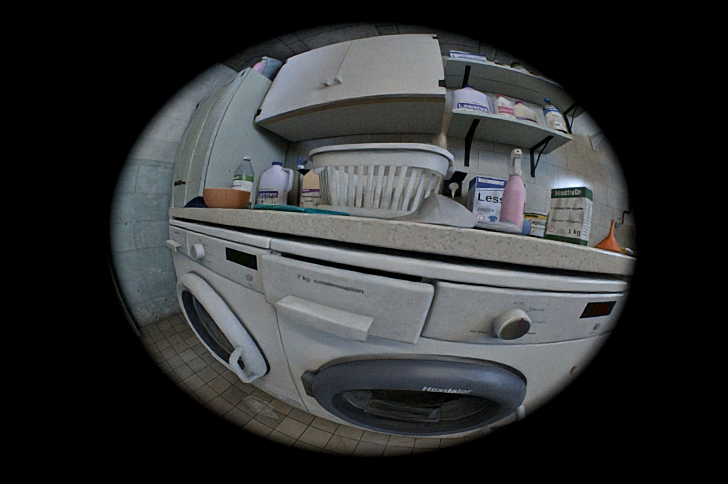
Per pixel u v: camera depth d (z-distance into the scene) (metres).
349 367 0.211
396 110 0.535
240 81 0.411
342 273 0.189
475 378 0.149
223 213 0.268
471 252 0.168
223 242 0.274
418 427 0.215
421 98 0.432
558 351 0.139
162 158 0.521
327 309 0.192
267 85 0.558
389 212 0.422
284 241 0.232
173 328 0.579
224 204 0.383
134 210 0.439
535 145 0.516
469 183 0.627
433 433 0.185
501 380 0.142
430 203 0.288
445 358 0.201
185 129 0.571
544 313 0.145
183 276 0.326
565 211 0.288
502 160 0.629
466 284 0.175
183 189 0.569
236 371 0.236
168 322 0.602
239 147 0.619
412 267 0.185
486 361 0.184
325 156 0.421
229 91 0.421
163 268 0.671
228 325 0.280
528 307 0.151
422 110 0.510
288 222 0.224
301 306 0.190
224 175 0.602
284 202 0.790
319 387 0.218
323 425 0.325
